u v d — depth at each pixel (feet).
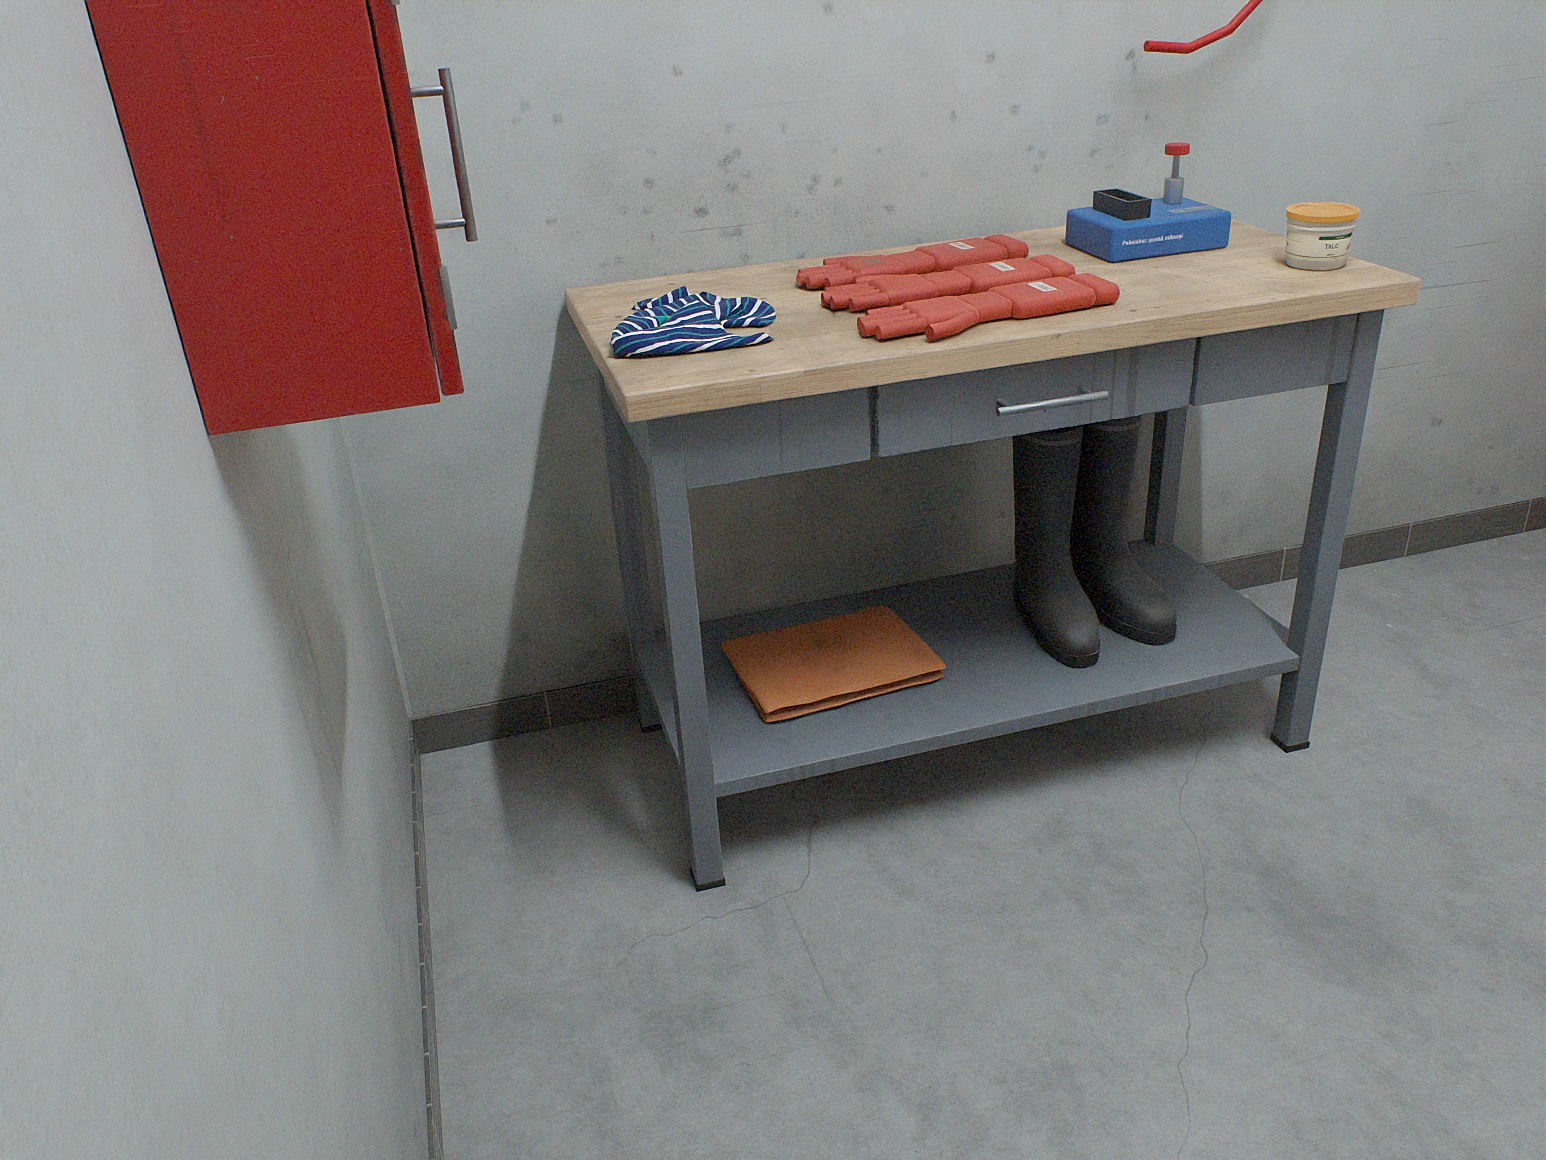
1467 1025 5.561
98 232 2.495
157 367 2.789
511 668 7.814
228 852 2.631
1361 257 8.200
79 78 2.566
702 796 6.354
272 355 3.151
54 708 1.779
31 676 1.715
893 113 6.944
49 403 2.001
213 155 2.920
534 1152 5.256
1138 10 7.068
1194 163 7.577
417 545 7.290
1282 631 7.359
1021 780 7.305
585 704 8.049
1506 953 5.919
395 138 3.019
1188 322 5.797
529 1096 5.512
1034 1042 5.615
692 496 7.635
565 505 7.434
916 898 6.480
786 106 6.769
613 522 7.567
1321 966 5.914
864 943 6.217
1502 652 8.216
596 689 8.023
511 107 6.395
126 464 2.389
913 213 7.230
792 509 7.864
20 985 1.501
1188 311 5.786
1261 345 6.097
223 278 3.042
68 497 2.011
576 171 6.619
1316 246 6.207
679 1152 5.216
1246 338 6.056
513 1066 5.664
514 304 6.835
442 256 6.622
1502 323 8.760
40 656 1.762
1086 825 6.915
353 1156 3.396
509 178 6.543
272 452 4.237
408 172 3.057
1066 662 7.131
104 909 1.833
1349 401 6.378
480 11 6.165
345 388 3.236
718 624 7.818
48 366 2.030
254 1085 2.497
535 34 6.277
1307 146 7.736
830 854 6.823
